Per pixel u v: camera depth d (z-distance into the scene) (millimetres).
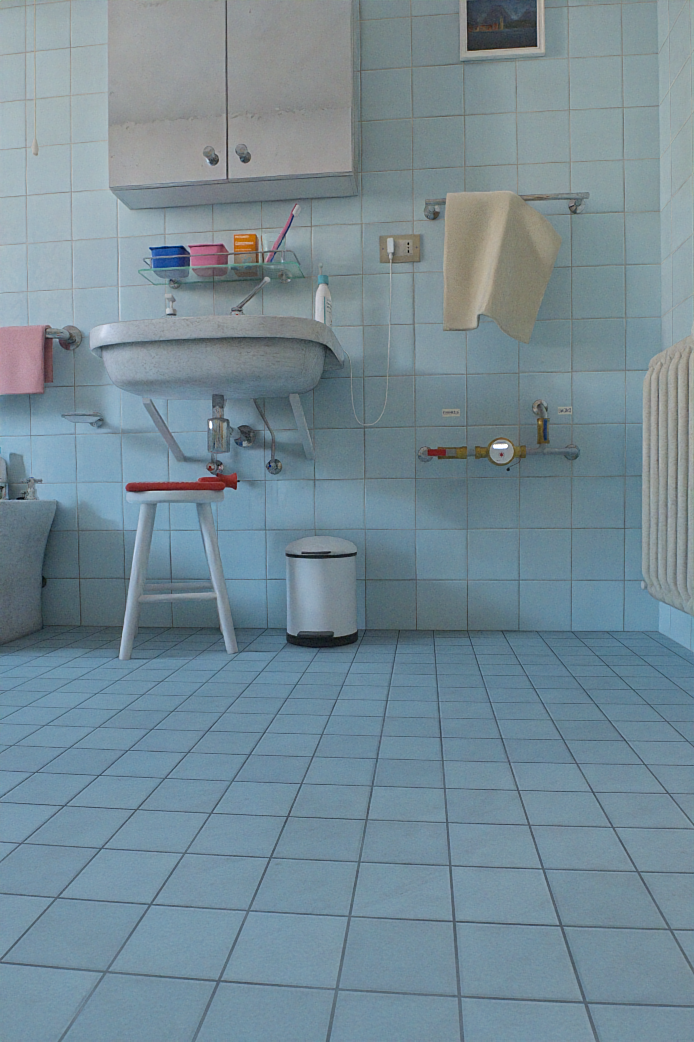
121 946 610
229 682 1490
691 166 1684
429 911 661
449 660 1667
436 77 1962
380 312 2009
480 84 1950
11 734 1166
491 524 2004
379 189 1993
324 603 1817
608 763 1019
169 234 2064
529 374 1974
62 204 2094
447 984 559
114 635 2001
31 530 1947
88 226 2088
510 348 1976
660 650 1737
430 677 1515
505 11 1924
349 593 1854
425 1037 503
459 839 801
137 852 776
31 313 2120
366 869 738
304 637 1781
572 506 1978
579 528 1979
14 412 2140
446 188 1974
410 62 1967
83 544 2136
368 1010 531
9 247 2118
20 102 2094
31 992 550
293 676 1535
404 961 589
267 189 1947
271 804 898
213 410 1784
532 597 2001
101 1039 501
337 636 1831
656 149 1909
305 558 1818
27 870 736
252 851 778
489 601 2015
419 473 2019
